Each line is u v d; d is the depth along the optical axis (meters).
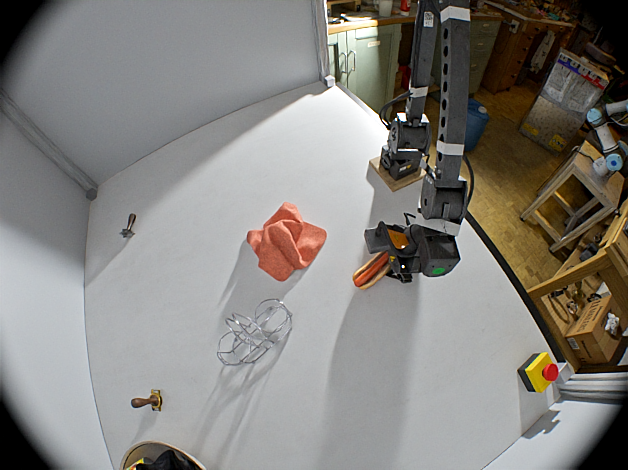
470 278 0.533
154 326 0.555
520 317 0.466
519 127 1.765
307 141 0.802
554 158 1.563
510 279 0.517
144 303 0.588
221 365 0.501
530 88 2.104
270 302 0.563
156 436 0.415
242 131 0.870
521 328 0.454
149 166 0.856
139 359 0.513
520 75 1.963
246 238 0.651
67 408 0.353
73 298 0.561
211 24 0.617
